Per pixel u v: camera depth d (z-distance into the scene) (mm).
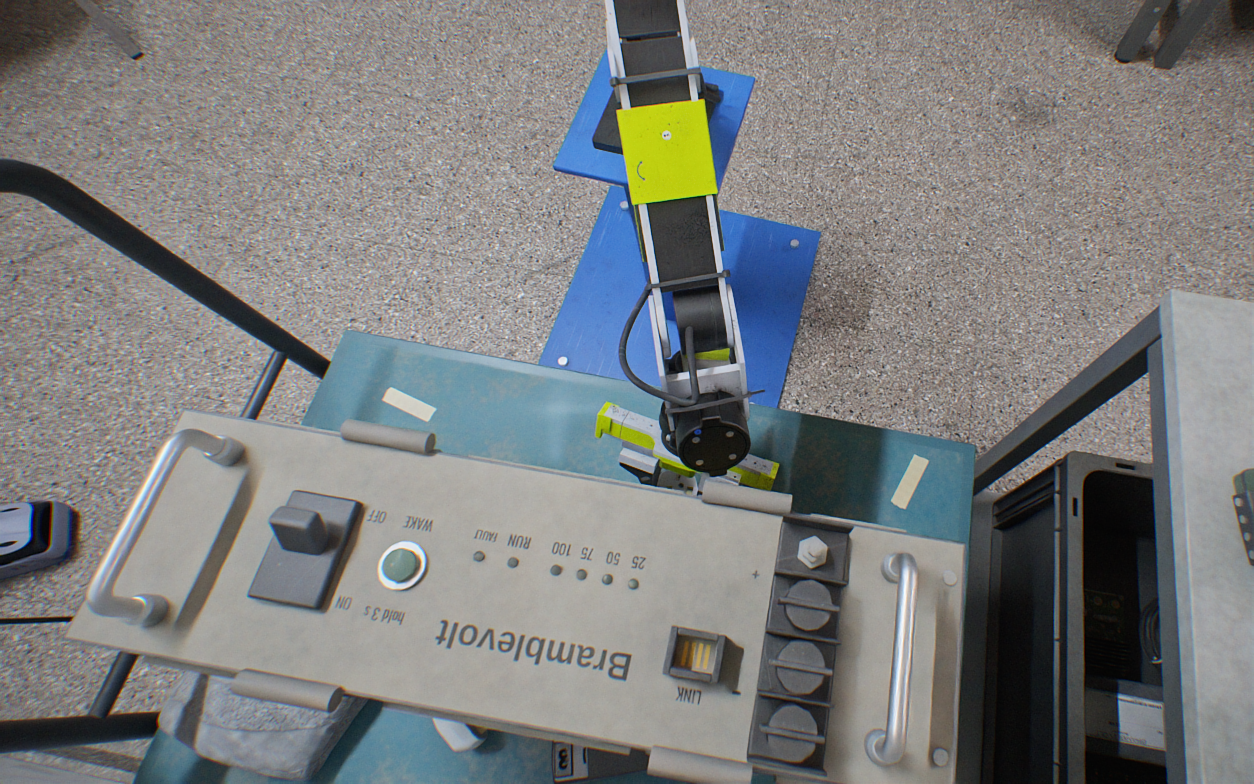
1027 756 935
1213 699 483
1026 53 1841
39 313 1467
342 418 846
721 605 401
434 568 405
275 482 423
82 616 390
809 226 1604
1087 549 1182
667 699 381
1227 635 500
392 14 1837
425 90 1737
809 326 1501
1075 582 869
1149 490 966
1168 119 1762
